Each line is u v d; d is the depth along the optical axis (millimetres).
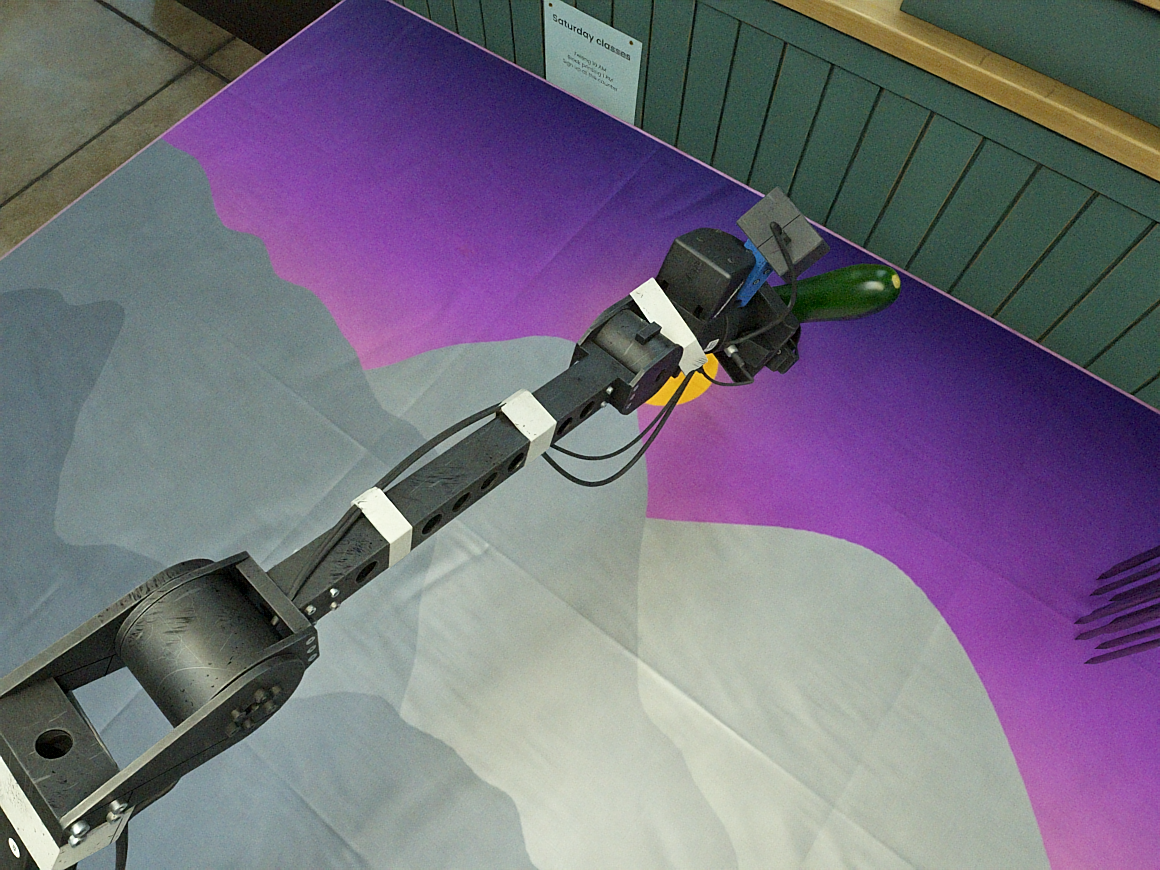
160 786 382
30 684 373
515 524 868
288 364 968
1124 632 800
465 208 1075
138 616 397
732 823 730
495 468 528
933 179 1126
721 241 657
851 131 1157
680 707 778
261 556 857
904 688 781
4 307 1017
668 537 858
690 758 756
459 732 772
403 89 1185
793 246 634
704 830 728
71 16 2446
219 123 1162
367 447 914
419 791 748
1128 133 882
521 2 1405
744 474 889
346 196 1090
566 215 1066
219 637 394
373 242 1052
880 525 859
